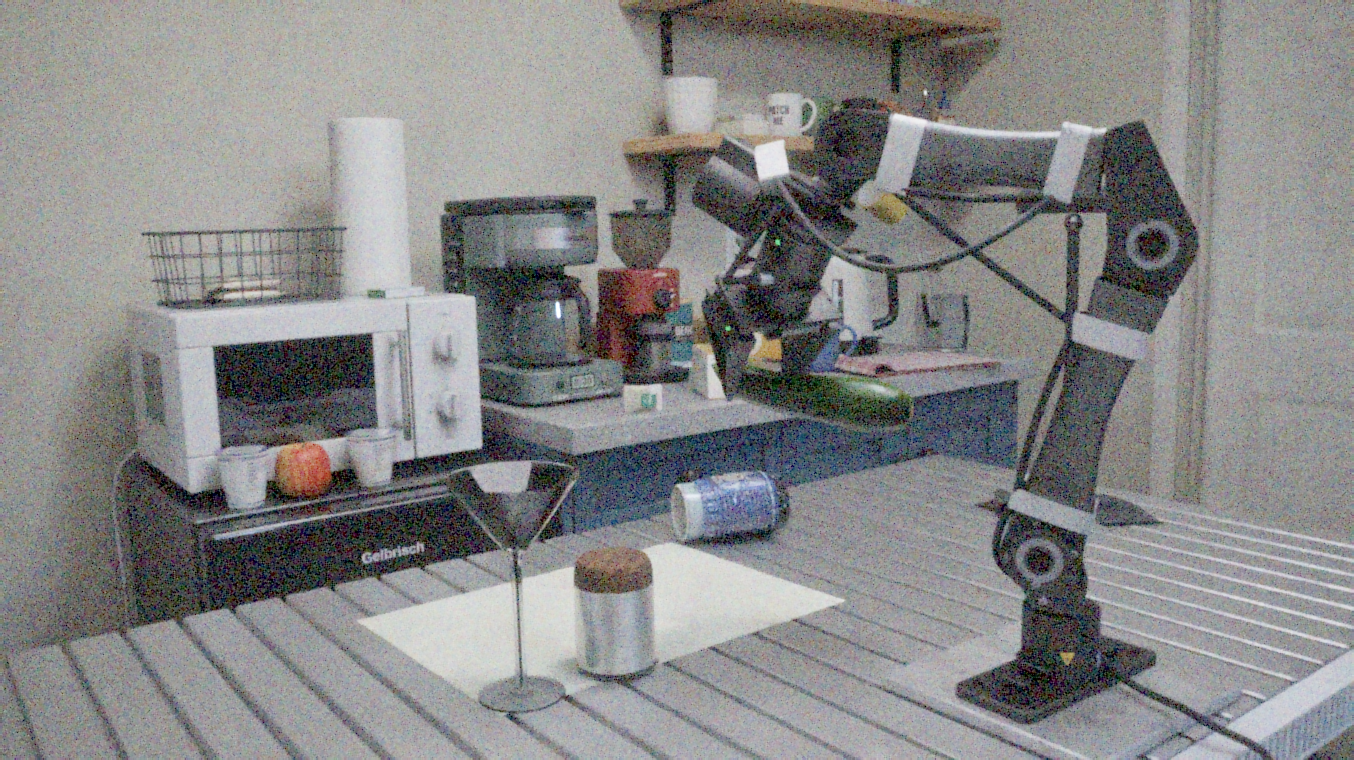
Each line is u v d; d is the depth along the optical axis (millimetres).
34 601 1738
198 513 1429
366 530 1469
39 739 887
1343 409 2268
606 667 979
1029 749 838
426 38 2042
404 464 1699
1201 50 2375
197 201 1830
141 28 1752
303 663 1038
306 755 855
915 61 2834
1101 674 908
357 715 925
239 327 1494
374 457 1549
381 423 1629
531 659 1037
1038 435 2773
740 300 1007
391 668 1023
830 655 1031
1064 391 887
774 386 1054
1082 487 879
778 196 953
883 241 2826
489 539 1582
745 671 999
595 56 2263
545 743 884
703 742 865
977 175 879
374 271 1762
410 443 1660
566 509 1642
